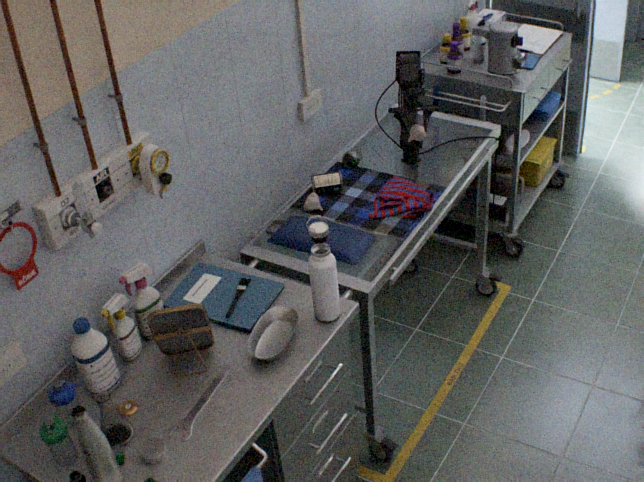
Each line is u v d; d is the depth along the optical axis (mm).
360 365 3231
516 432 2874
